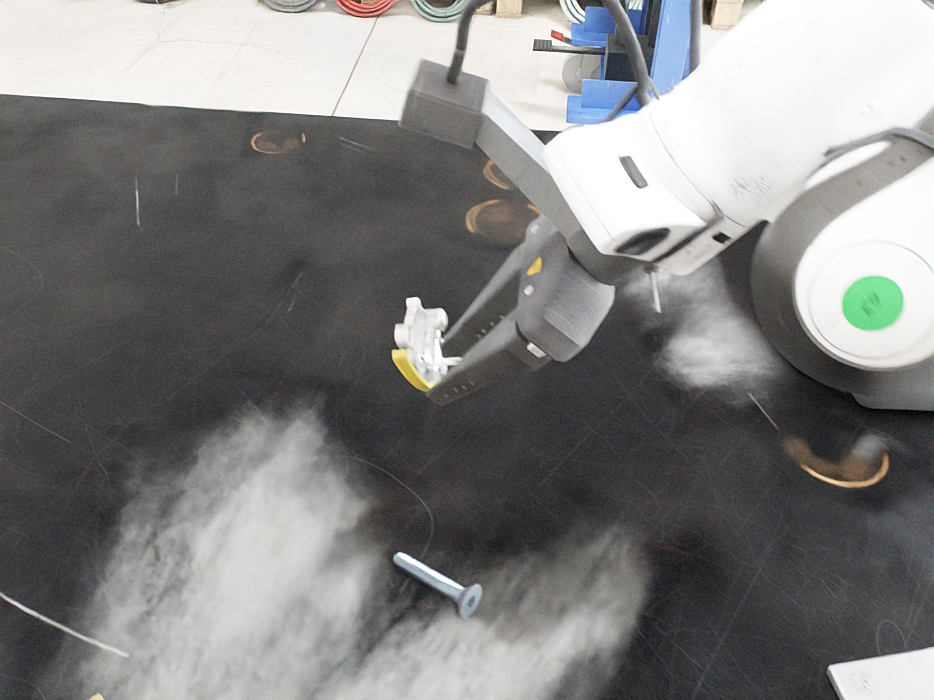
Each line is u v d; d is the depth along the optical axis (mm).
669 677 576
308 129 1097
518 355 529
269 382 770
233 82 3148
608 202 433
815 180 409
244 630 596
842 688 562
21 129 1086
